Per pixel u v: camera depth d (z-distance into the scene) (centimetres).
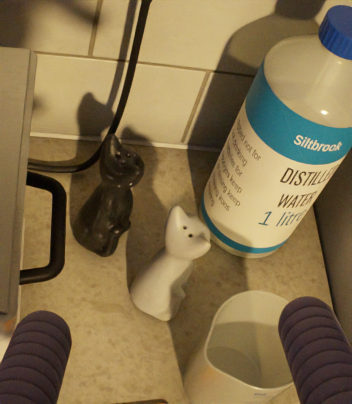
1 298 29.0
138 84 55.3
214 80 55.5
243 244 55.1
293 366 15.9
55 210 39.3
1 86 36.0
